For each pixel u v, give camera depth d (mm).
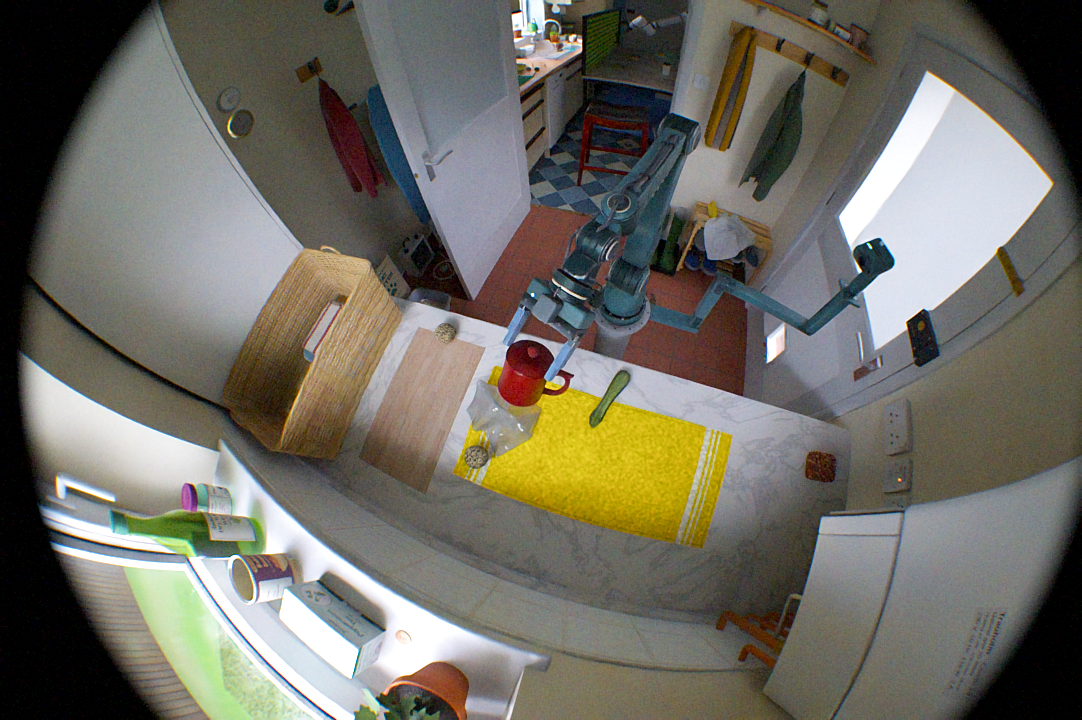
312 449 616
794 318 645
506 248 2194
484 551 643
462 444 751
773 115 1029
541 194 2450
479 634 288
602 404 760
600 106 1871
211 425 429
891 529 176
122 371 186
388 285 1795
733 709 176
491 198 1757
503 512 683
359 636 231
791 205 1434
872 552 188
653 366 1803
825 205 1057
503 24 984
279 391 769
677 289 2027
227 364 568
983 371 238
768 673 255
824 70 683
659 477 706
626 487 700
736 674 270
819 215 1117
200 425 379
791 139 1032
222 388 557
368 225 1636
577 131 2953
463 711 182
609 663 313
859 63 528
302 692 138
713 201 1653
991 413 196
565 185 2499
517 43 2114
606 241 427
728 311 1955
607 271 2090
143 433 176
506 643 285
